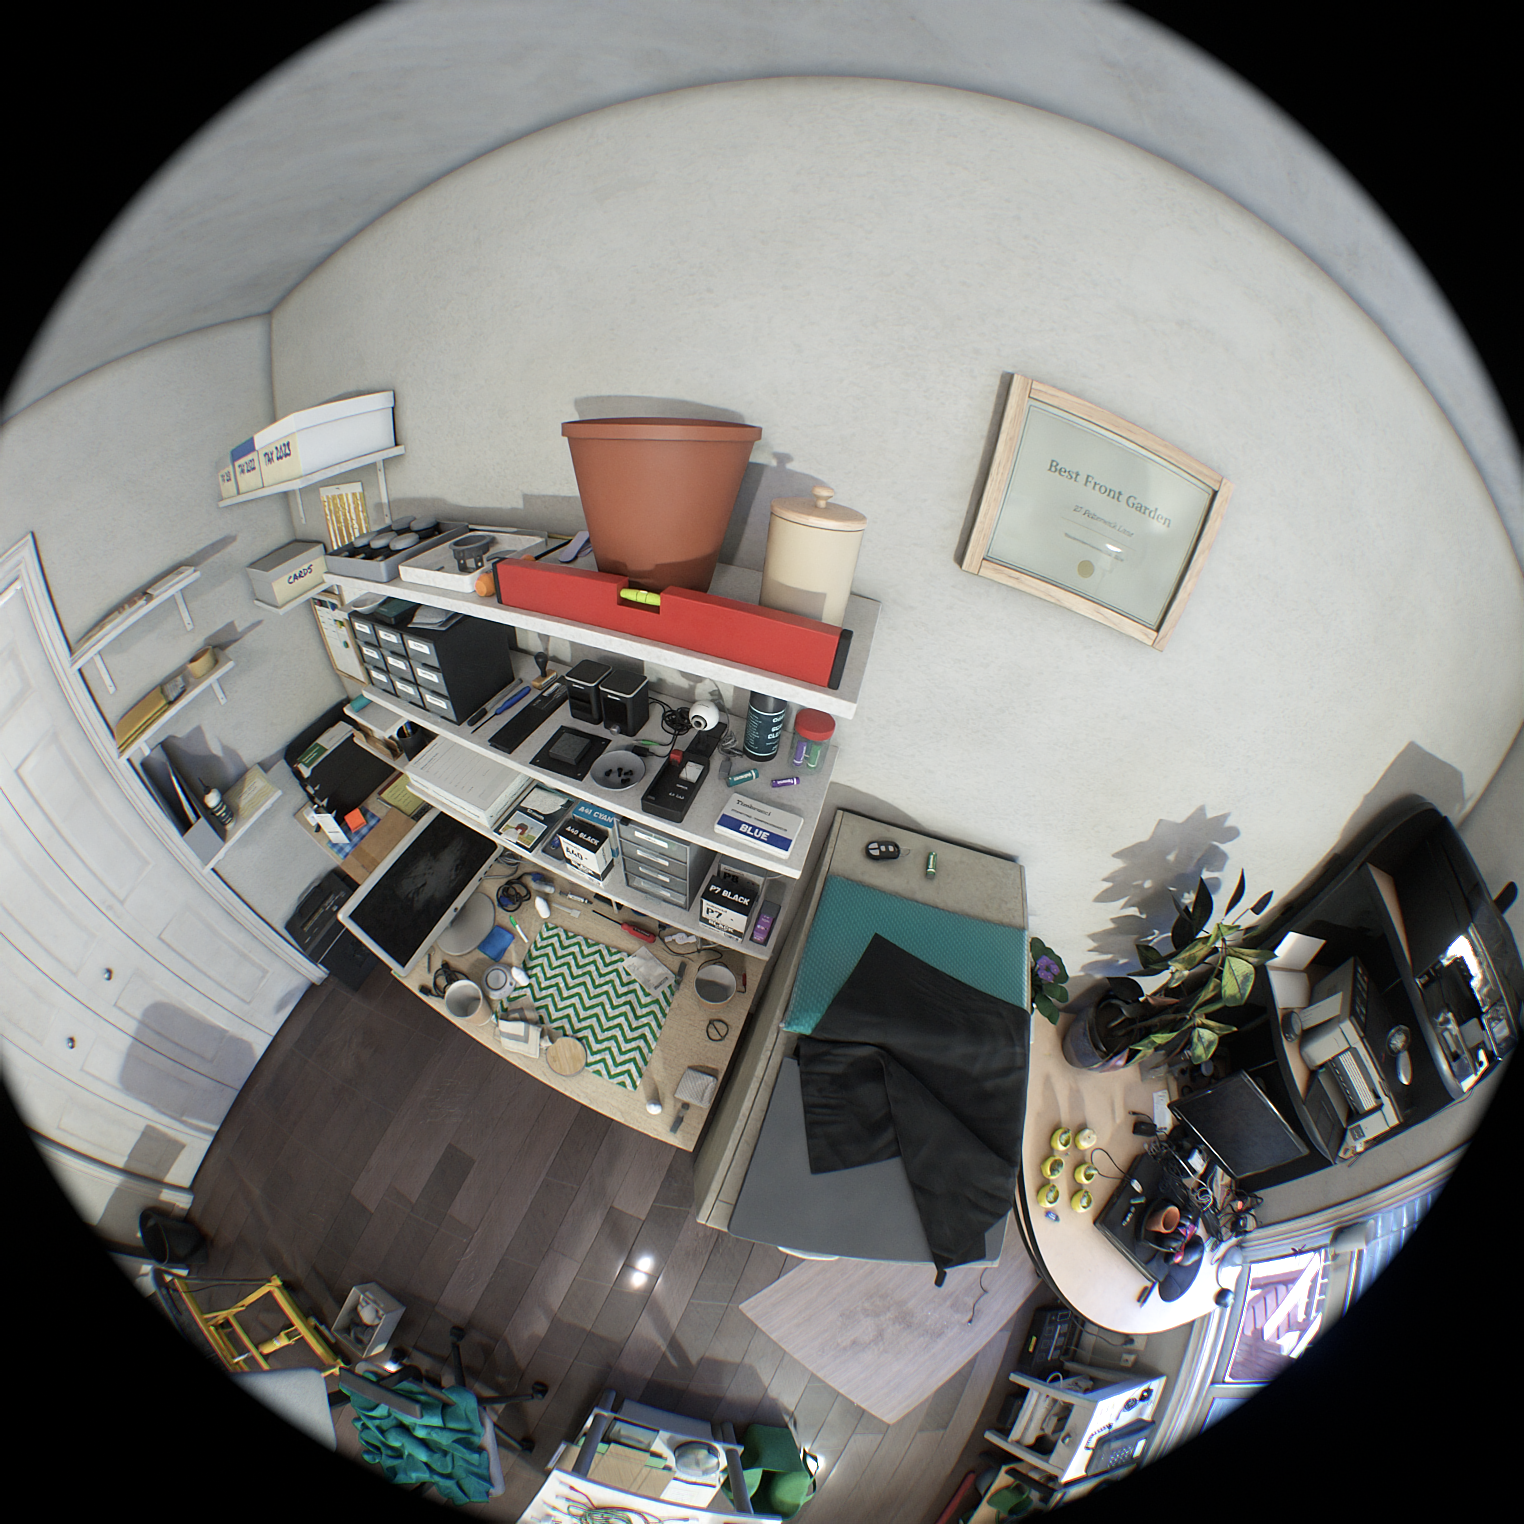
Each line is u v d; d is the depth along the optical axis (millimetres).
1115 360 292
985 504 446
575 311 436
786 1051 490
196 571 533
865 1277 843
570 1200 995
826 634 377
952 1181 339
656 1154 1193
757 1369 533
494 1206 898
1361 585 234
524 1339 492
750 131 222
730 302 398
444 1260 654
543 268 393
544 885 1171
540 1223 896
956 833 783
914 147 199
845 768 779
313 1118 860
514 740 660
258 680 950
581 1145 1169
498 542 620
